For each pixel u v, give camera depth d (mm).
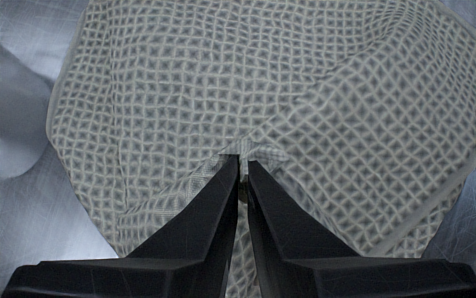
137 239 155
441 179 176
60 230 223
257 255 105
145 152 199
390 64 174
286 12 217
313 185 187
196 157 203
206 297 77
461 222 189
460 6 208
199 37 197
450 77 185
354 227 186
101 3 232
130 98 198
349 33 211
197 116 199
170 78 194
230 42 200
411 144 179
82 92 227
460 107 179
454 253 187
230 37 202
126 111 199
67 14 248
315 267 53
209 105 198
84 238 220
